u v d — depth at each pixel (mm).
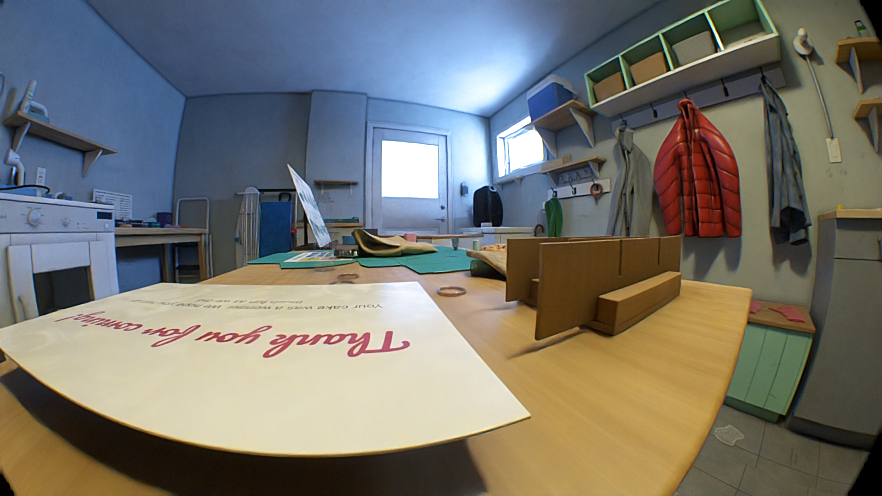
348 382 52
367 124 2461
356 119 2345
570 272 111
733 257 726
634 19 1020
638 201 1200
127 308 68
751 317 469
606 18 1113
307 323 88
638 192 1227
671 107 969
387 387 51
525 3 1153
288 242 2053
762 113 488
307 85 2068
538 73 1939
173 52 1075
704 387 50
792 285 410
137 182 1230
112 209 599
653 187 1139
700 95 783
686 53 675
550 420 59
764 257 564
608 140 1462
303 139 2230
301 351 65
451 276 307
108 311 59
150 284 1392
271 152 2119
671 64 764
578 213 1793
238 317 86
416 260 455
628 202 1240
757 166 573
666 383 61
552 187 2061
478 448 52
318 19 1256
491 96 2454
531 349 107
